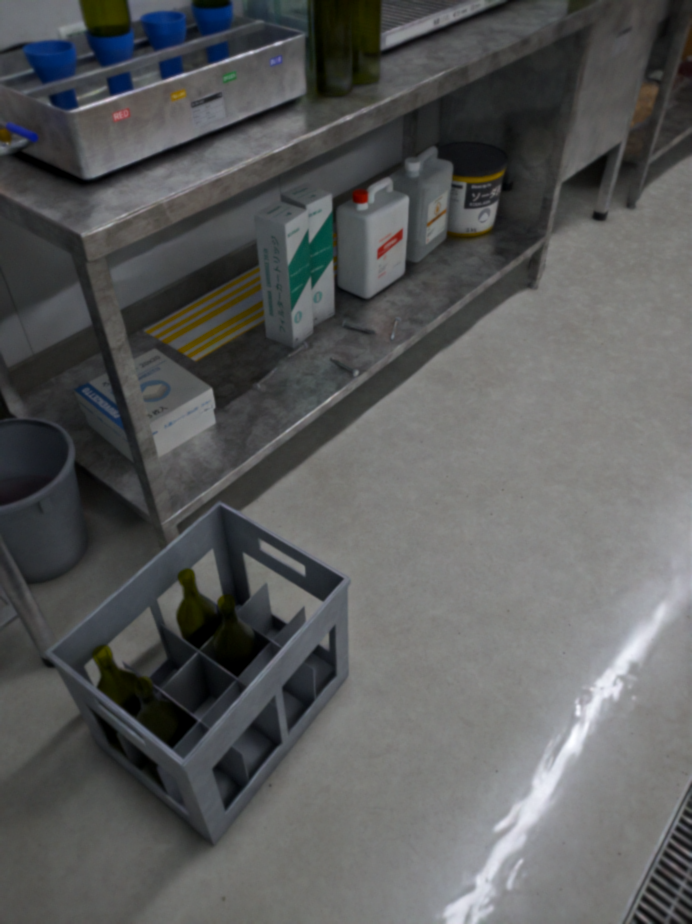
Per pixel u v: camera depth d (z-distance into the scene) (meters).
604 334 2.362
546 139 2.363
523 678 1.498
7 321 1.805
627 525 1.788
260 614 1.500
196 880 1.240
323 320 2.065
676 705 1.457
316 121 1.339
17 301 1.802
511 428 2.043
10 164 1.206
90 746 1.405
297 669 1.367
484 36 1.700
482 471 1.923
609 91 2.415
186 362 1.931
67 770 1.373
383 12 1.726
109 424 1.626
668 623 1.590
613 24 2.219
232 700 1.331
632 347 2.310
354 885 1.232
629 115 2.636
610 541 1.753
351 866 1.253
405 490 1.876
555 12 1.833
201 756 1.077
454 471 1.924
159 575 1.324
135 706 1.444
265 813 1.314
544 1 1.908
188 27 1.357
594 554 1.725
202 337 2.010
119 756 1.330
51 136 1.122
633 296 2.521
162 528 1.537
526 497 1.856
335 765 1.374
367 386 2.181
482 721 1.433
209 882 1.238
